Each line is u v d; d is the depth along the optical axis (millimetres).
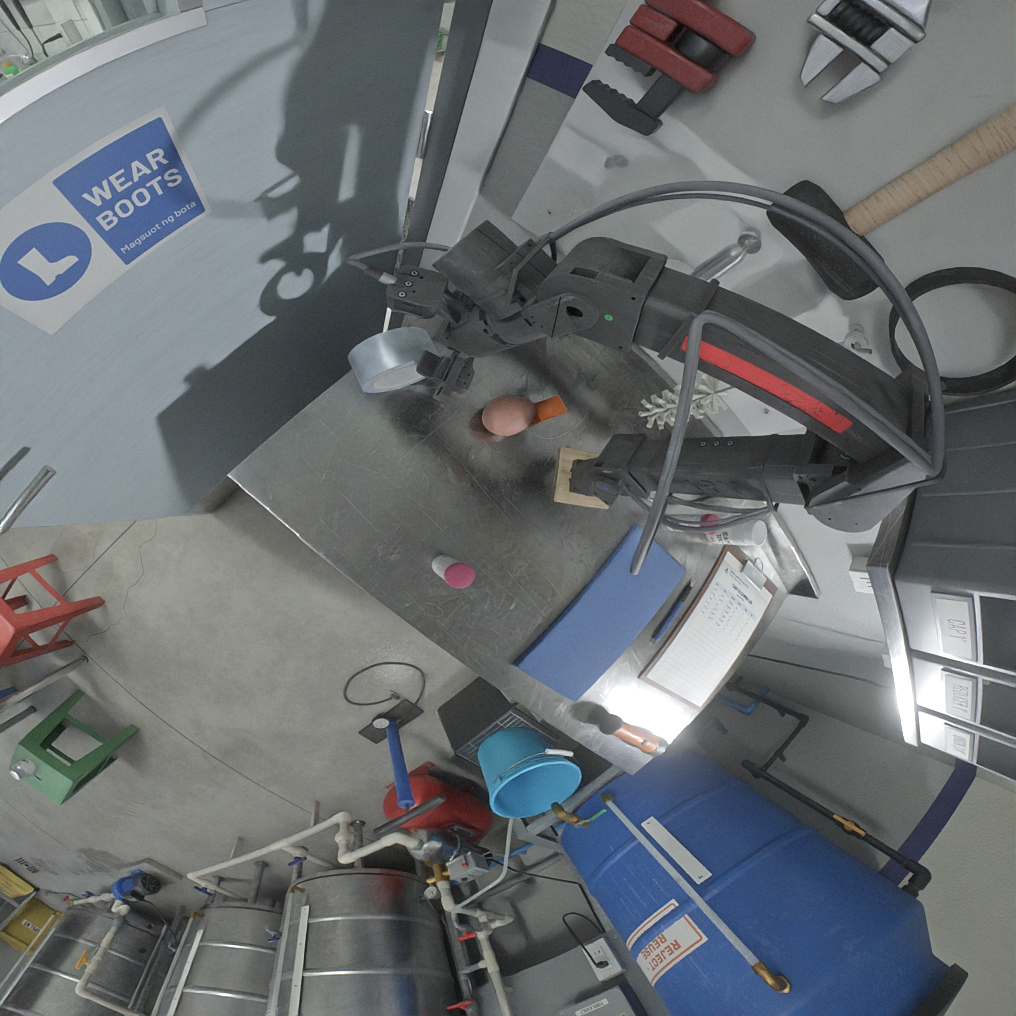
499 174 369
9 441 346
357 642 1306
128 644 1297
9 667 1269
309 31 151
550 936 452
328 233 470
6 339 252
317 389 1081
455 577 417
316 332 745
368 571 504
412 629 1311
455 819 946
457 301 323
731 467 242
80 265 253
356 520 511
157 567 1332
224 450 935
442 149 380
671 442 176
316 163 326
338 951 445
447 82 266
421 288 318
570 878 685
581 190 294
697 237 243
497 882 846
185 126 195
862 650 341
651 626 492
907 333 114
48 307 262
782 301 217
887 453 98
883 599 129
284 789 1225
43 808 1158
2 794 1154
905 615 110
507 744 894
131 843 1149
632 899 294
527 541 508
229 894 940
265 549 1342
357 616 1316
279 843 1005
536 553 506
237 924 690
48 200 178
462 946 463
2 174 134
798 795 324
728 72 82
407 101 292
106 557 1334
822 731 501
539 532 509
